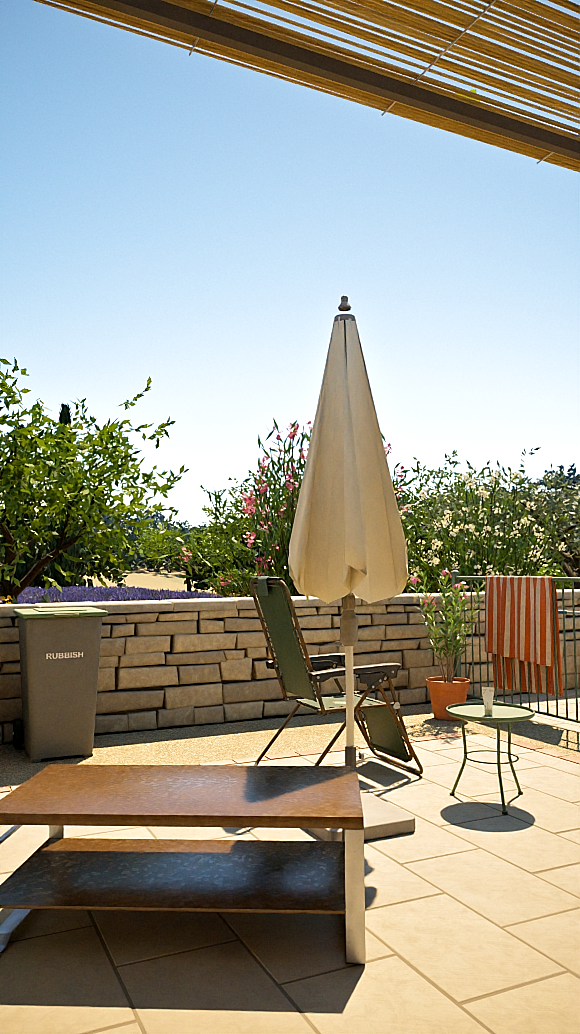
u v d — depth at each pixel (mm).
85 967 2335
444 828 3546
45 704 4823
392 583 3561
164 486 8465
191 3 1879
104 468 8263
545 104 2257
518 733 5541
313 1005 2126
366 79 2087
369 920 2630
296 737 5467
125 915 2685
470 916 2655
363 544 3386
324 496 3603
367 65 2093
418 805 3886
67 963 2360
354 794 2586
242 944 2474
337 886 2519
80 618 4920
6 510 8082
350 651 3649
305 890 2490
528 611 6061
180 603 5883
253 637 6124
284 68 2115
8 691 5339
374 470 3628
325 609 6411
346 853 2350
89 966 2341
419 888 2887
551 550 11450
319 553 3565
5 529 8166
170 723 5805
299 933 2540
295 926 2590
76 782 2758
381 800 3768
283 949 2435
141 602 5811
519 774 4452
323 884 2536
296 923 2611
